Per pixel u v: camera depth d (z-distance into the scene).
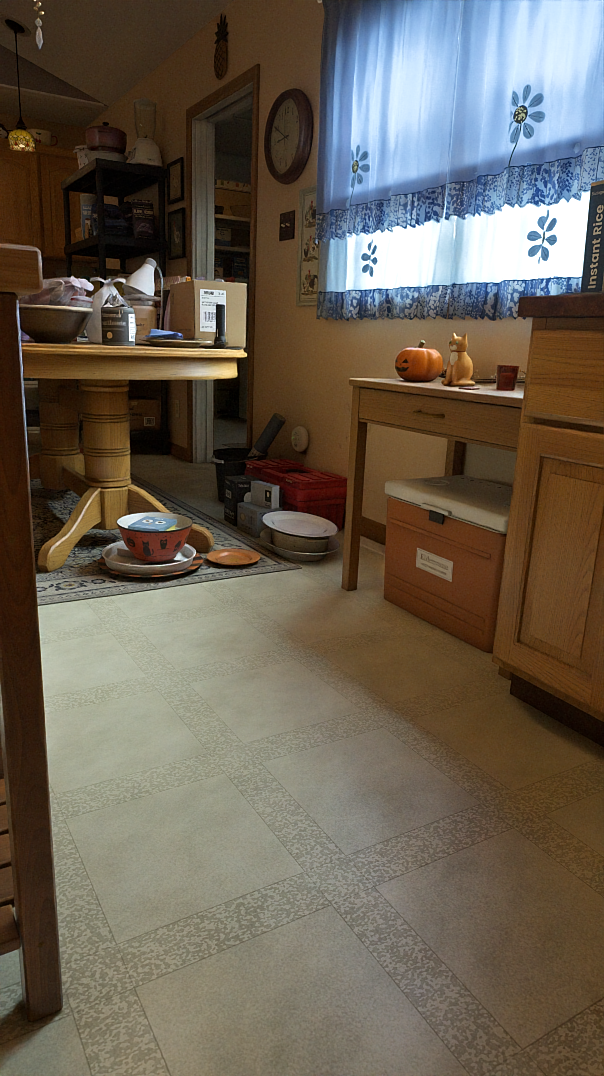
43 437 3.376
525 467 1.516
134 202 4.581
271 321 3.644
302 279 3.330
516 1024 0.900
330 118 2.882
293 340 3.478
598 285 1.406
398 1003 0.922
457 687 1.780
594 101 1.847
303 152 3.178
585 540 1.407
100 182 4.381
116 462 2.708
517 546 1.558
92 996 0.916
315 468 3.427
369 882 1.127
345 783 1.376
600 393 1.342
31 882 0.828
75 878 1.111
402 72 2.475
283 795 1.333
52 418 3.331
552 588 1.489
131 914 1.047
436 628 2.144
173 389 4.906
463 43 2.216
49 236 5.778
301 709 1.645
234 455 3.780
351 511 2.358
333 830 1.243
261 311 3.723
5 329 0.670
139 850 1.177
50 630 2.023
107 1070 0.825
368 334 2.960
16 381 0.686
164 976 0.948
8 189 5.553
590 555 1.400
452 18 2.283
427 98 2.388
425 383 2.143
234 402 7.523
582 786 1.396
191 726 1.556
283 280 3.500
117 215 4.594
